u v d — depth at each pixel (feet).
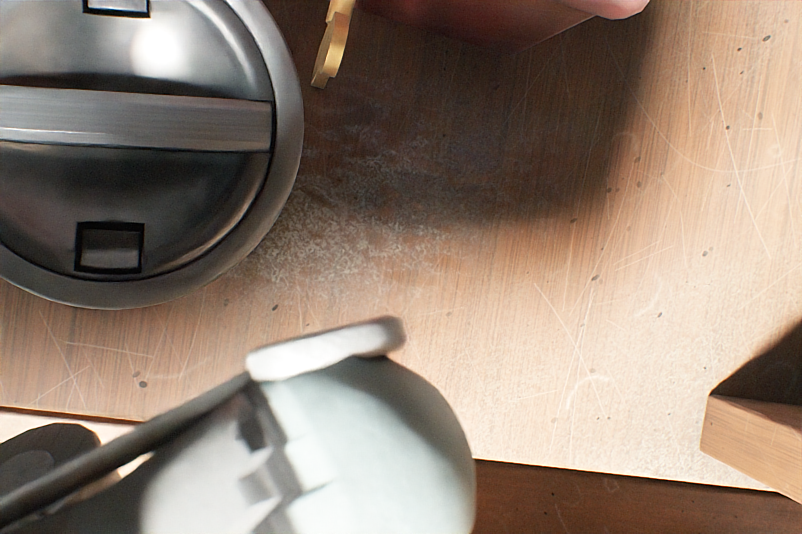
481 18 0.770
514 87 0.886
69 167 0.756
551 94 0.893
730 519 1.394
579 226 0.907
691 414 0.941
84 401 0.841
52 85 0.747
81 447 0.328
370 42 0.861
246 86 0.748
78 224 0.750
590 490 1.353
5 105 0.714
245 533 0.171
